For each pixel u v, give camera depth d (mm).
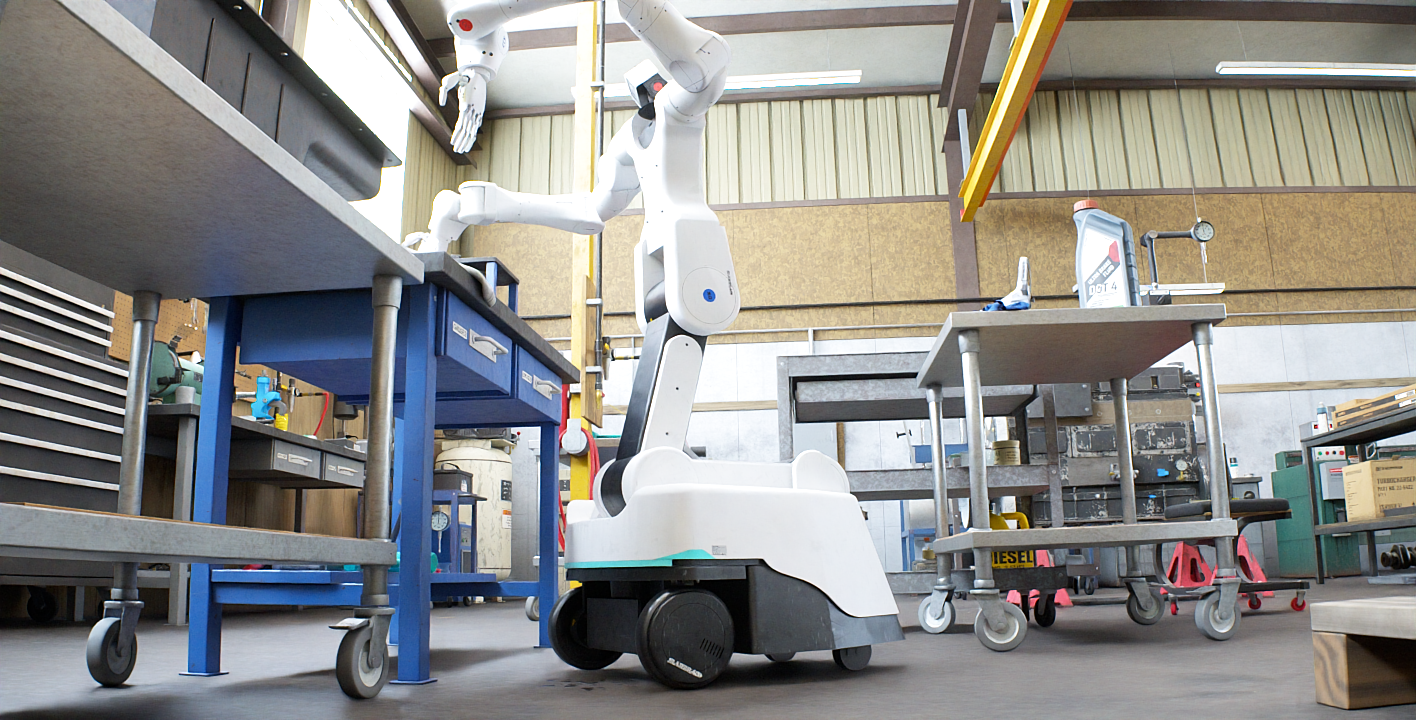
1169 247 8802
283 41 1397
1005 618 2358
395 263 1714
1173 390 4887
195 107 1111
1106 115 9327
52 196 1339
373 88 7681
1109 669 1835
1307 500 6993
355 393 2481
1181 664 1839
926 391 3262
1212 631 2292
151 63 1023
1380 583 5007
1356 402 5576
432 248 2567
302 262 1690
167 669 1991
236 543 1215
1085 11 8121
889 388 3398
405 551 1906
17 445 3040
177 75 1073
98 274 1709
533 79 9354
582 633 2126
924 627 3149
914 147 9444
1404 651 1146
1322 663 1211
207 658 1904
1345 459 7084
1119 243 2604
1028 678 1762
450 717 1412
